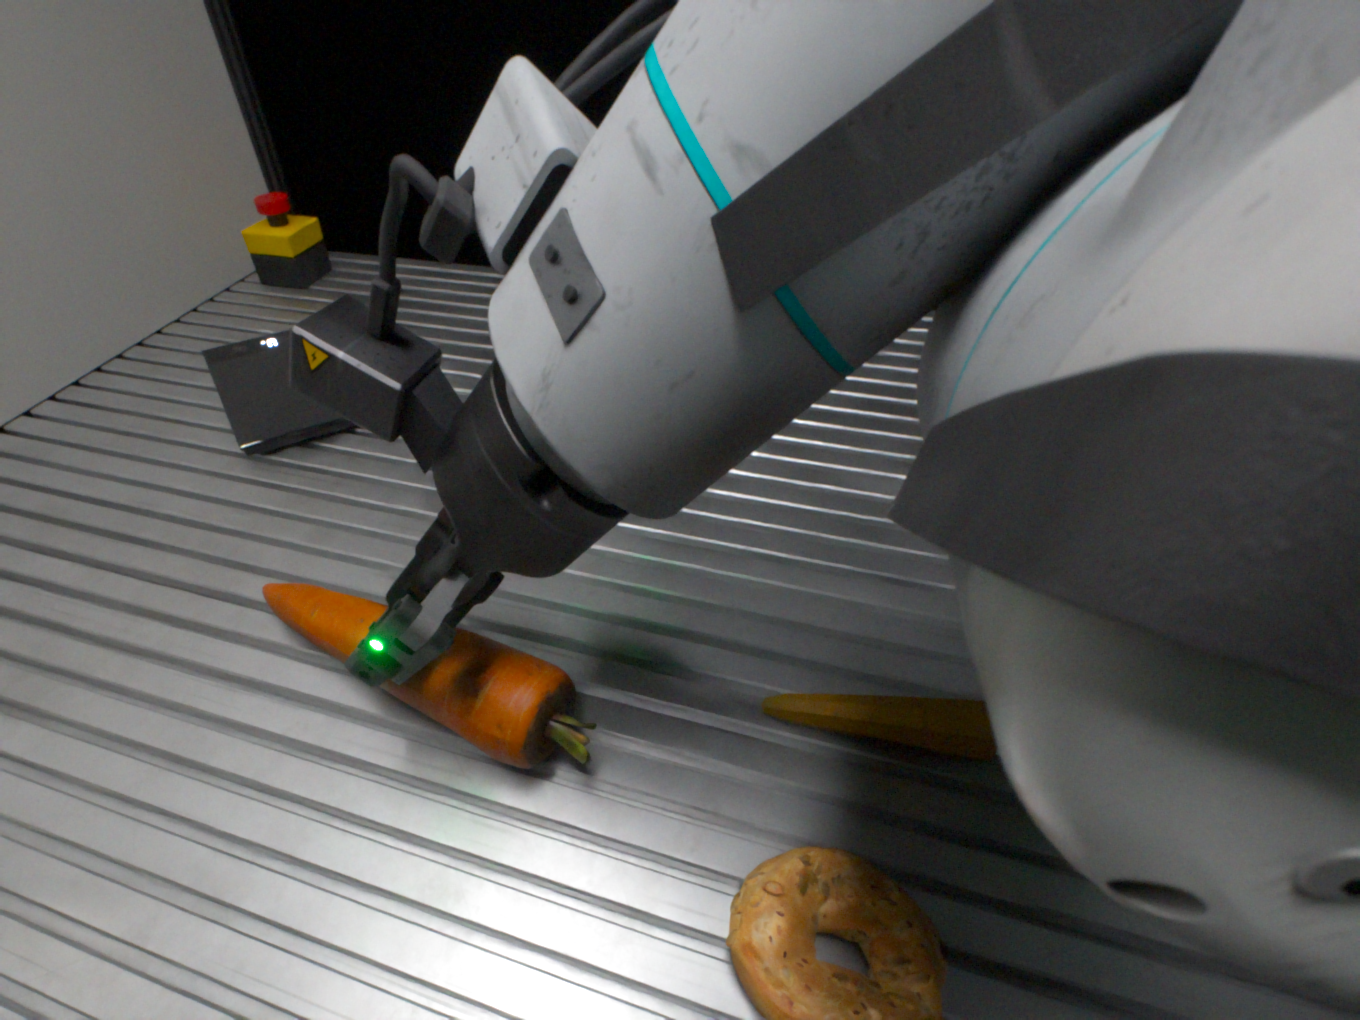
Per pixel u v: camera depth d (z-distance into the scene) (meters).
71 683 0.384
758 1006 0.239
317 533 0.447
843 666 0.358
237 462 0.507
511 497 0.206
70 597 0.432
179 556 0.437
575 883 0.285
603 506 0.216
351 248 1.020
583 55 0.181
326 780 0.322
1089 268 0.071
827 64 0.111
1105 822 0.062
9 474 0.508
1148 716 0.053
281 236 0.681
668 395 0.159
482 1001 0.256
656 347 0.151
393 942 0.272
